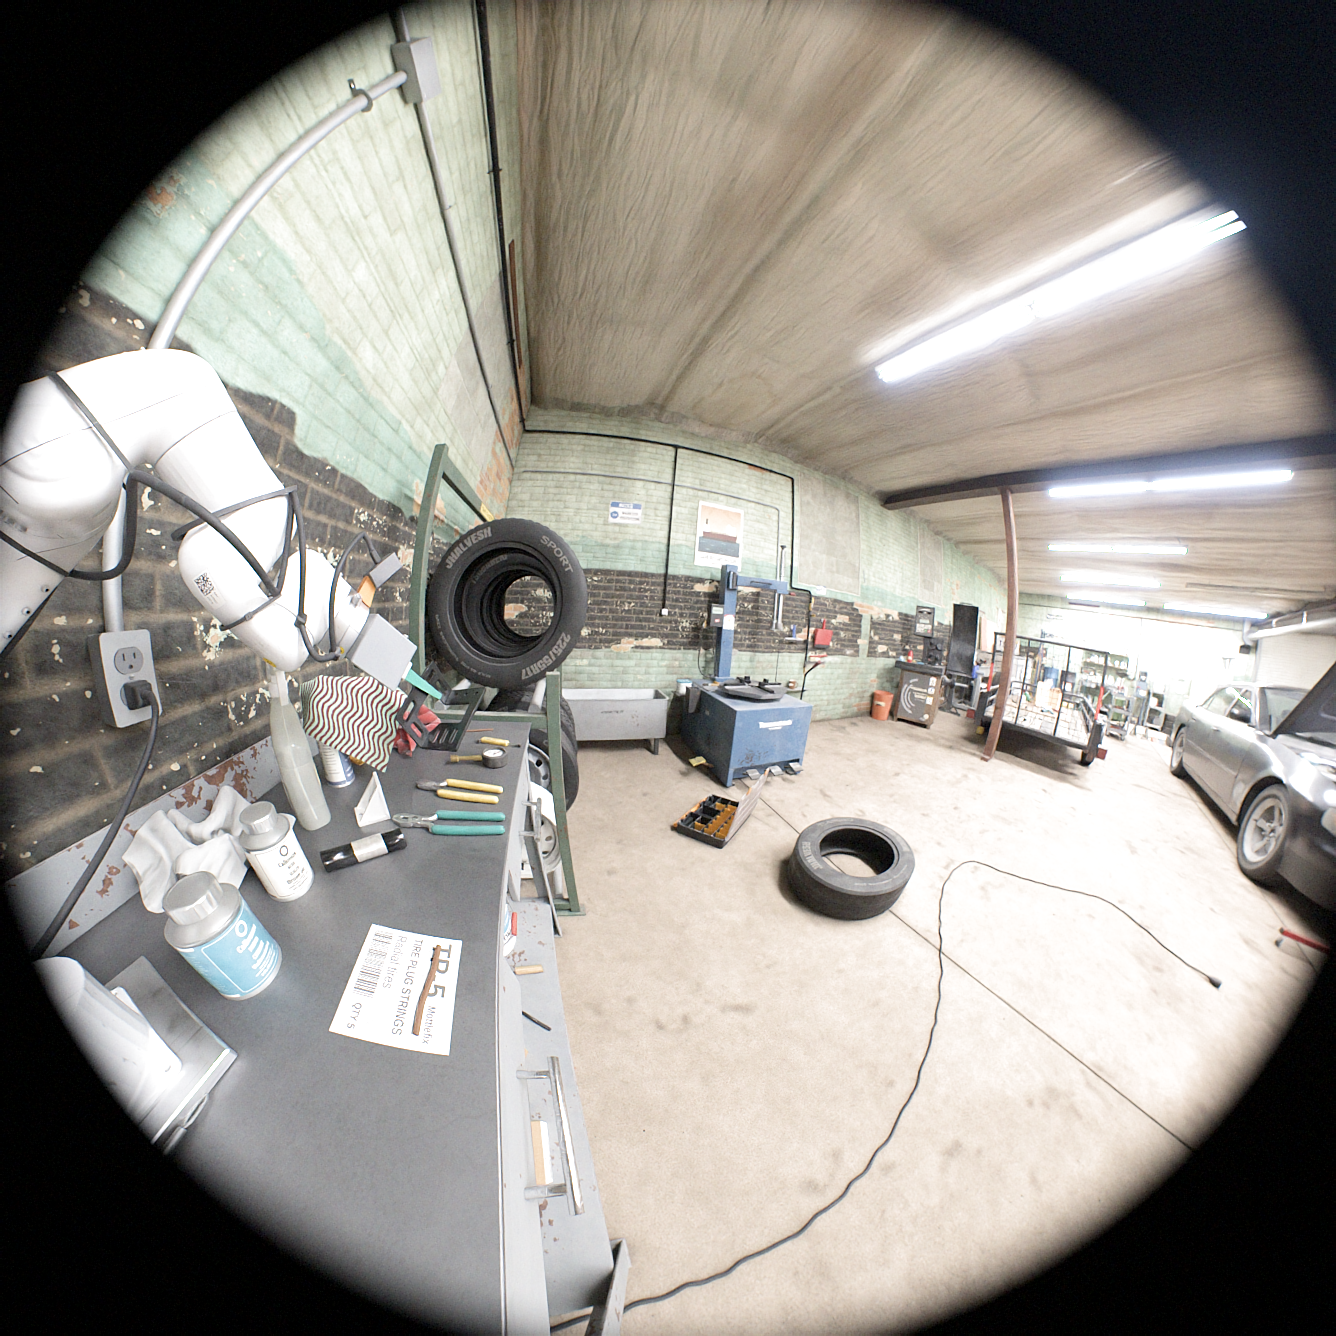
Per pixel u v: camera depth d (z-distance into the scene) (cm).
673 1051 47.0
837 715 410.4
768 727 232.1
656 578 305.8
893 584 415.3
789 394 207.7
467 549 105.0
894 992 55.7
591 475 269.1
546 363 173.7
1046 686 284.5
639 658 313.3
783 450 318.8
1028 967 35.8
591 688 303.1
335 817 26.4
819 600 370.8
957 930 72.3
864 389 172.3
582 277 86.9
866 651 411.6
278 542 11.7
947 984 49.2
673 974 79.8
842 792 219.8
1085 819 95.5
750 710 224.5
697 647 330.0
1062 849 84.0
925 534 435.4
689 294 107.2
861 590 392.7
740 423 274.5
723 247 68.0
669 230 57.1
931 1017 39.2
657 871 140.3
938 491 296.0
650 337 151.6
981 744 289.6
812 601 356.1
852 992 61.8
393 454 59.7
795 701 252.0
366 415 39.3
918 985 54.5
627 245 66.3
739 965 83.8
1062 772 172.6
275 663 13.7
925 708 364.2
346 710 35.4
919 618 403.7
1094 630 391.7
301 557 13.5
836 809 196.8
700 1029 55.7
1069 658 162.7
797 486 338.5
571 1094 22.9
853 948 83.1
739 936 99.2
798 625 365.3
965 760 251.7
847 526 371.0
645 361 179.1
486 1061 7.8
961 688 462.2
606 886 125.6
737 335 144.2
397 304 25.8
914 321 81.1
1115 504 104.6
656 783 232.5
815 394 205.9
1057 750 226.8
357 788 35.3
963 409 130.3
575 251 66.9
